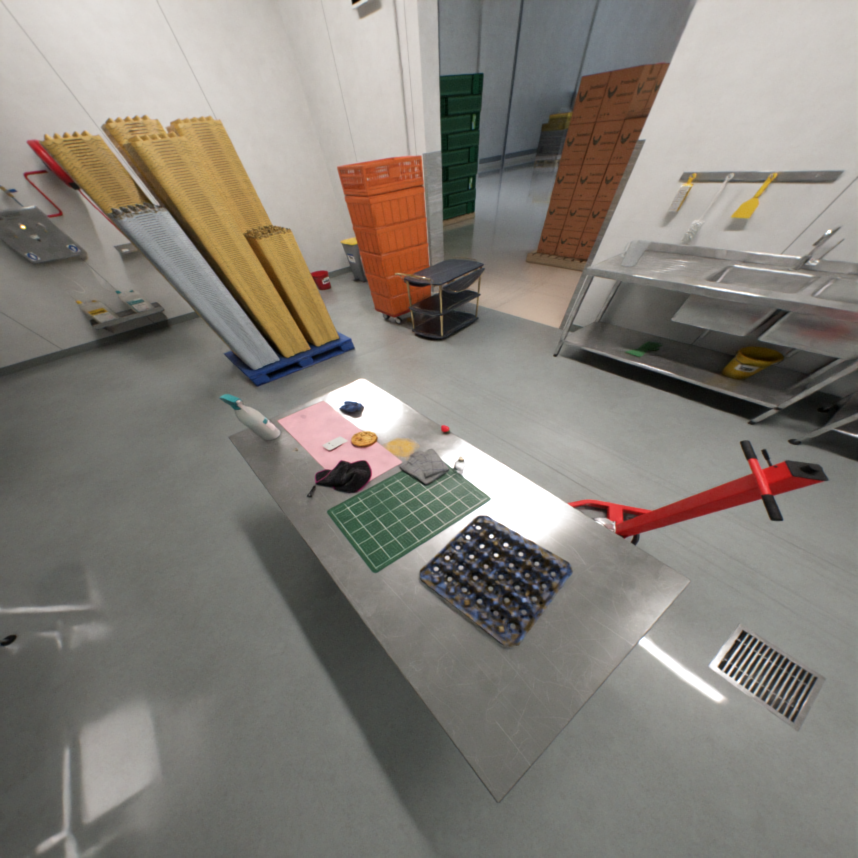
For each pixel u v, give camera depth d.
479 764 0.508
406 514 0.848
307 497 0.922
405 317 3.509
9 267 2.886
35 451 2.419
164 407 2.683
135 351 3.543
